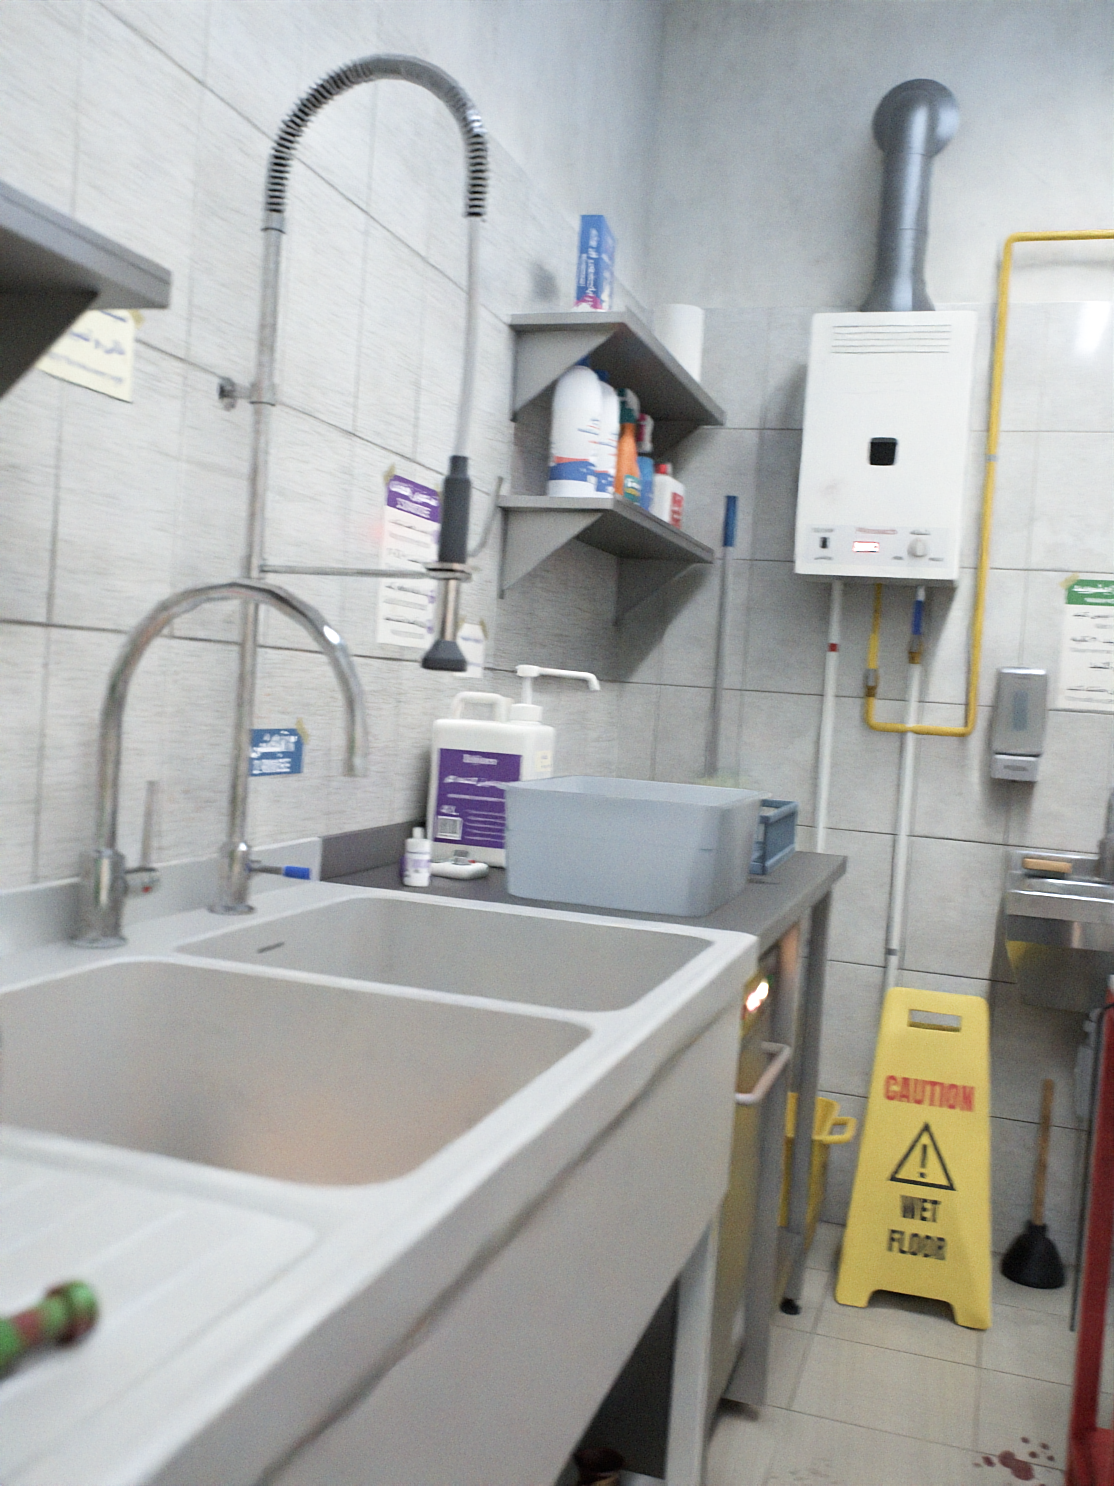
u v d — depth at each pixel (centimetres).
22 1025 118.0
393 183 194.4
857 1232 274.1
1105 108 293.4
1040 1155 290.2
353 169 182.9
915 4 305.2
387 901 179.2
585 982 170.8
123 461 141.1
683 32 321.7
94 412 136.1
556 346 243.2
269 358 156.0
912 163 291.6
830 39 311.2
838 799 312.6
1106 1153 185.4
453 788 214.3
